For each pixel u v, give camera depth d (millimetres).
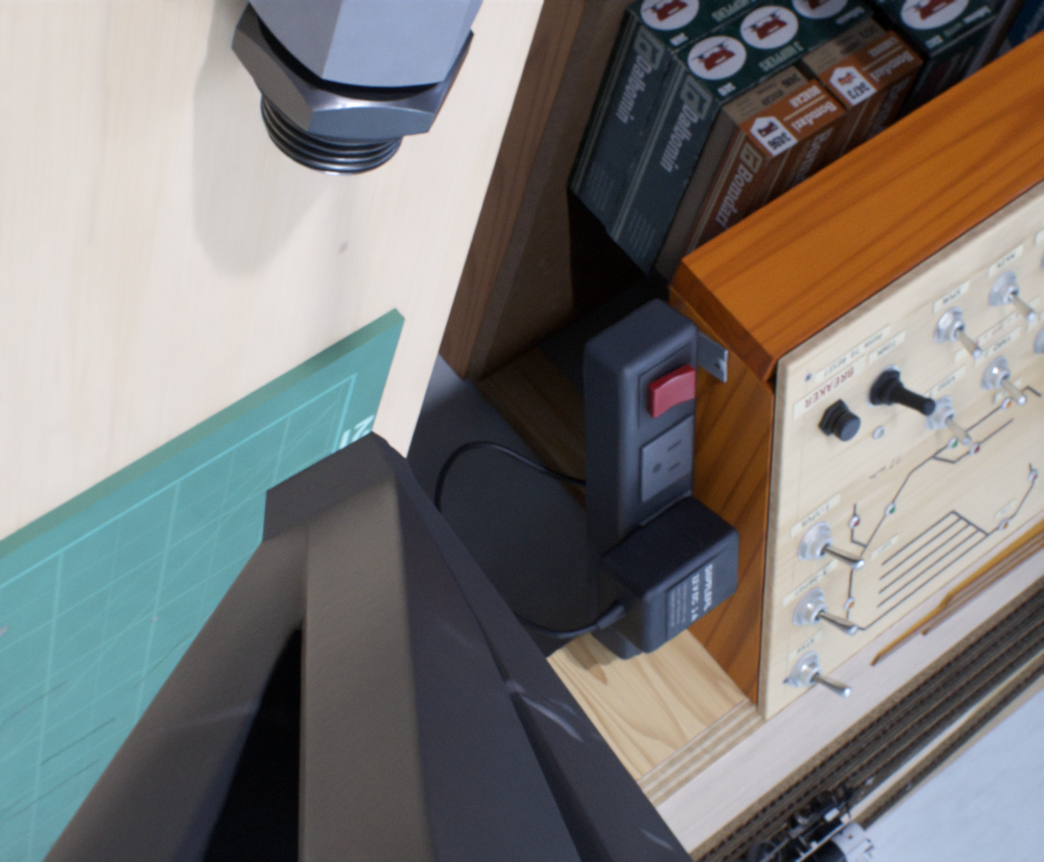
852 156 1081
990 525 1228
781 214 1057
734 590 1088
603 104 1822
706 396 1072
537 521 2097
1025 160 1098
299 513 175
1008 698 1841
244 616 166
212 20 337
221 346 420
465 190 440
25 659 459
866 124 1790
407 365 487
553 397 2140
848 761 1453
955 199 1079
